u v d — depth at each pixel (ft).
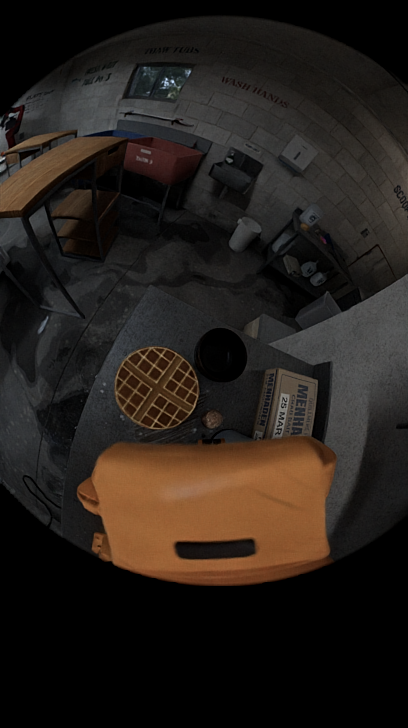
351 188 3.668
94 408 0.717
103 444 0.612
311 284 6.774
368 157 2.416
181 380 0.982
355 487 0.365
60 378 2.236
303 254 6.772
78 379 2.472
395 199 2.883
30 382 1.662
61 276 3.142
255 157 4.164
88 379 2.603
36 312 2.409
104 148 1.569
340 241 5.508
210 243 6.236
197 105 2.775
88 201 2.824
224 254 6.283
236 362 1.224
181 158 3.302
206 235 6.365
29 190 0.651
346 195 3.979
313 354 1.913
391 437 0.459
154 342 1.140
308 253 6.616
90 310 3.289
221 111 2.920
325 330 1.916
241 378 1.304
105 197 3.120
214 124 3.391
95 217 2.612
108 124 3.113
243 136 3.606
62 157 1.056
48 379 2.022
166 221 5.787
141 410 0.787
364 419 0.817
